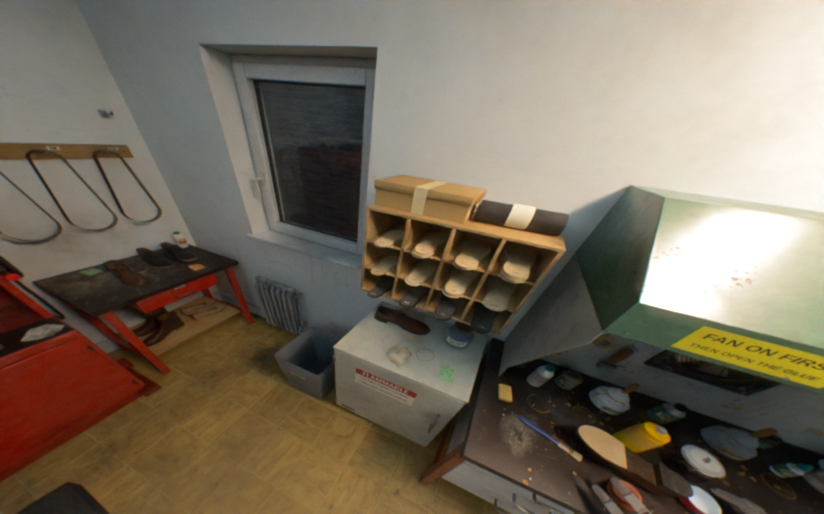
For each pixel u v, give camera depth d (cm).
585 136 70.4
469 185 90.5
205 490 121.0
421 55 74.0
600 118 67.1
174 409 151.9
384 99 84.8
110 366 128.0
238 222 159.4
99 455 128.4
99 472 122.6
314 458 137.4
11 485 115.2
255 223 158.9
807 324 39.2
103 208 145.6
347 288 155.7
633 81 61.0
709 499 71.7
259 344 202.4
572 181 77.8
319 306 181.6
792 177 60.2
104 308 122.1
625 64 59.9
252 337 208.1
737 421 97.0
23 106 109.9
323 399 166.8
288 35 84.6
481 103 75.1
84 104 123.6
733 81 55.4
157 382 165.5
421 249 80.3
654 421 95.8
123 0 100.5
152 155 153.1
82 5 109.3
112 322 130.6
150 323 178.2
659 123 63.4
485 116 76.6
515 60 66.9
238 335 208.3
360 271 137.9
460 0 64.3
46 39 107.6
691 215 49.8
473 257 80.7
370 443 147.1
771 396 86.2
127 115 137.6
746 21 50.6
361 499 124.3
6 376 97.8
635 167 70.1
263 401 162.0
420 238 95.6
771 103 55.2
